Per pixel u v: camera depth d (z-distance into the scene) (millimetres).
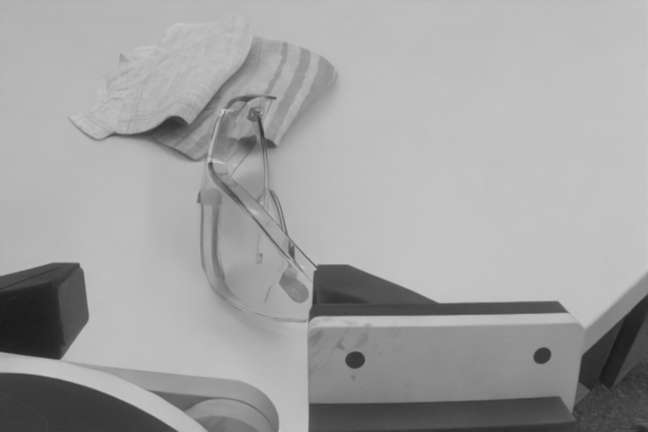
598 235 321
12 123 405
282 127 374
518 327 95
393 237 317
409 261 304
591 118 415
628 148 387
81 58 484
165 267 298
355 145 381
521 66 473
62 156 372
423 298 138
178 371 252
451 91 437
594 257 308
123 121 388
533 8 576
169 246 310
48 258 301
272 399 243
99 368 79
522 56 488
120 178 354
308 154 373
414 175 358
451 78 453
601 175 363
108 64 473
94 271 295
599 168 368
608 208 339
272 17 542
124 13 560
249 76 408
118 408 64
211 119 379
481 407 96
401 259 305
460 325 95
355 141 384
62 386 64
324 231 320
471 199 342
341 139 386
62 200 338
